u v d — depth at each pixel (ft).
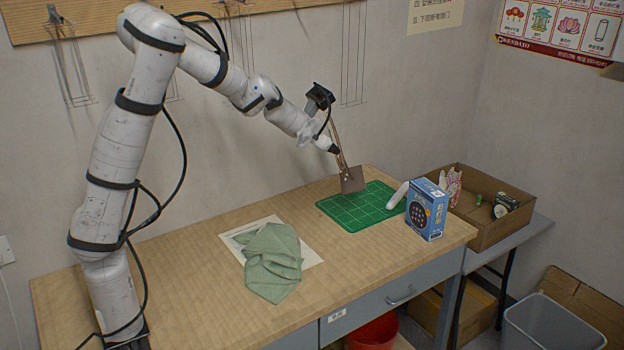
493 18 6.390
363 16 5.160
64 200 4.184
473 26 6.244
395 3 5.333
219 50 3.075
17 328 4.367
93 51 3.797
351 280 4.246
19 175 3.885
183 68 3.004
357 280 4.245
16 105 3.655
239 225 5.008
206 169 4.875
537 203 6.652
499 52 6.464
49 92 3.745
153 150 4.455
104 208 2.885
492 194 6.658
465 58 6.433
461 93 6.715
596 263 6.158
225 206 5.219
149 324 3.819
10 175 3.847
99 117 4.046
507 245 5.906
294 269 4.333
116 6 3.703
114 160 2.762
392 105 6.024
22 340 4.538
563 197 6.284
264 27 4.552
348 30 5.128
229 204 5.238
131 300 3.401
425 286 4.805
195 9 4.057
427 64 6.061
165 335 3.718
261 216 5.151
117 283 3.239
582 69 5.589
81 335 3.727
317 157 5.680
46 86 3.715
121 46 3.899
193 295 4.103
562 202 6.318
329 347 5.794
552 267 6.669
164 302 4.033
